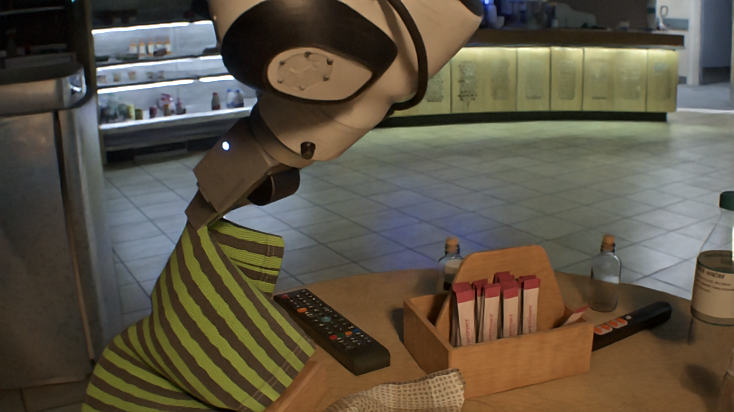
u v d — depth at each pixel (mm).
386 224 3725
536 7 6863
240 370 660
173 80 5528
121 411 679
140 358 697
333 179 4675
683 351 790
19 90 1879
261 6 399
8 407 1969
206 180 599
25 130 1899
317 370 726
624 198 4086
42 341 2052
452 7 448
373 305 958
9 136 1885
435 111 6493
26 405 1988
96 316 2103
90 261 2064
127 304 2759
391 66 477
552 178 4578
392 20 443
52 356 2074
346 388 748
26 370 2052
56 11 5618
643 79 6480
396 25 447
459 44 481
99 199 2198
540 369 737
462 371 707
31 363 2054
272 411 643
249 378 660
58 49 5321
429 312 837
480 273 748
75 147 1973
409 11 444
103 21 5676
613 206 3935
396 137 6025
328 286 1025
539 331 730
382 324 900
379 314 930
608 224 3624
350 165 5054
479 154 5317
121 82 5444
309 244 3445
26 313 2015
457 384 702
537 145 5604
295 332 713
